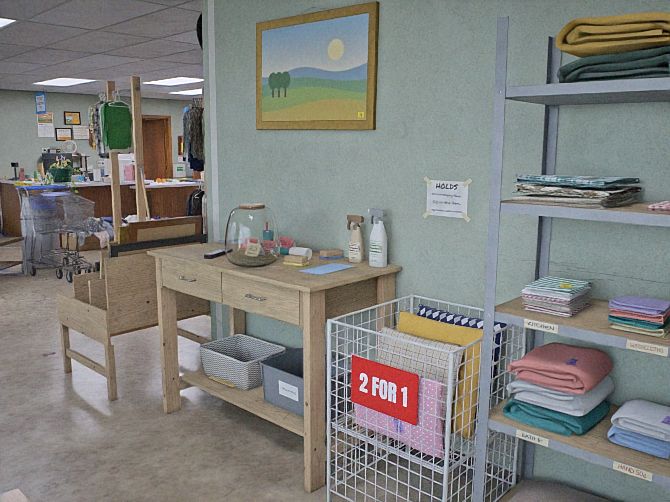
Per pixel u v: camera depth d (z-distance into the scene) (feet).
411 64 8.352
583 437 6.184
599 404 6.695
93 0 13.231
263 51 10.295
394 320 9.154
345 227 9.599
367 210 9.242
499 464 8.198
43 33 16.925
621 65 5.462
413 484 8.383
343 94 9.190
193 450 9.306
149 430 9.953
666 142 6.277
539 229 7.290
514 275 7.697
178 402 10.712
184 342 14.534
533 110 7.241
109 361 10.973
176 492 8.142
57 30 16.540
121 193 30.304
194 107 24.058
